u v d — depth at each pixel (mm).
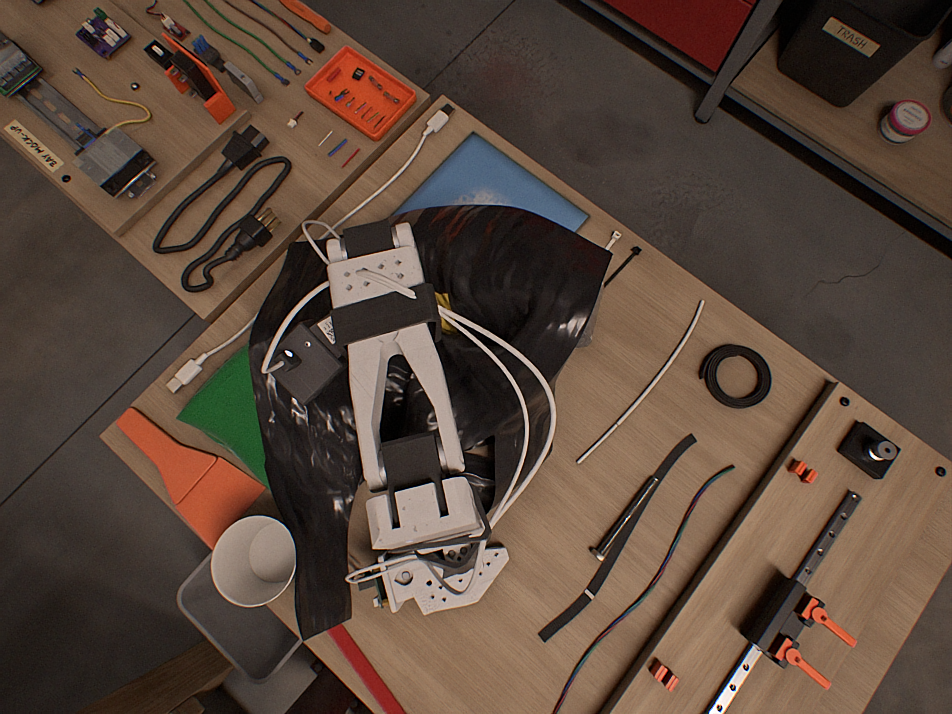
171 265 568
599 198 1560
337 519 494
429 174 593
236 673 1260
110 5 639
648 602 483
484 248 409
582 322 364
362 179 592
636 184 1570
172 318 1480
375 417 292
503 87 1658
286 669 1261
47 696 1252
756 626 446
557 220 573
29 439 1401
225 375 497
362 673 469
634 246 569
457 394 467
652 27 1458
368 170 594
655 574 488
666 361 538
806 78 1398
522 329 378
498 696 465
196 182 593
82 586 1311
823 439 499
